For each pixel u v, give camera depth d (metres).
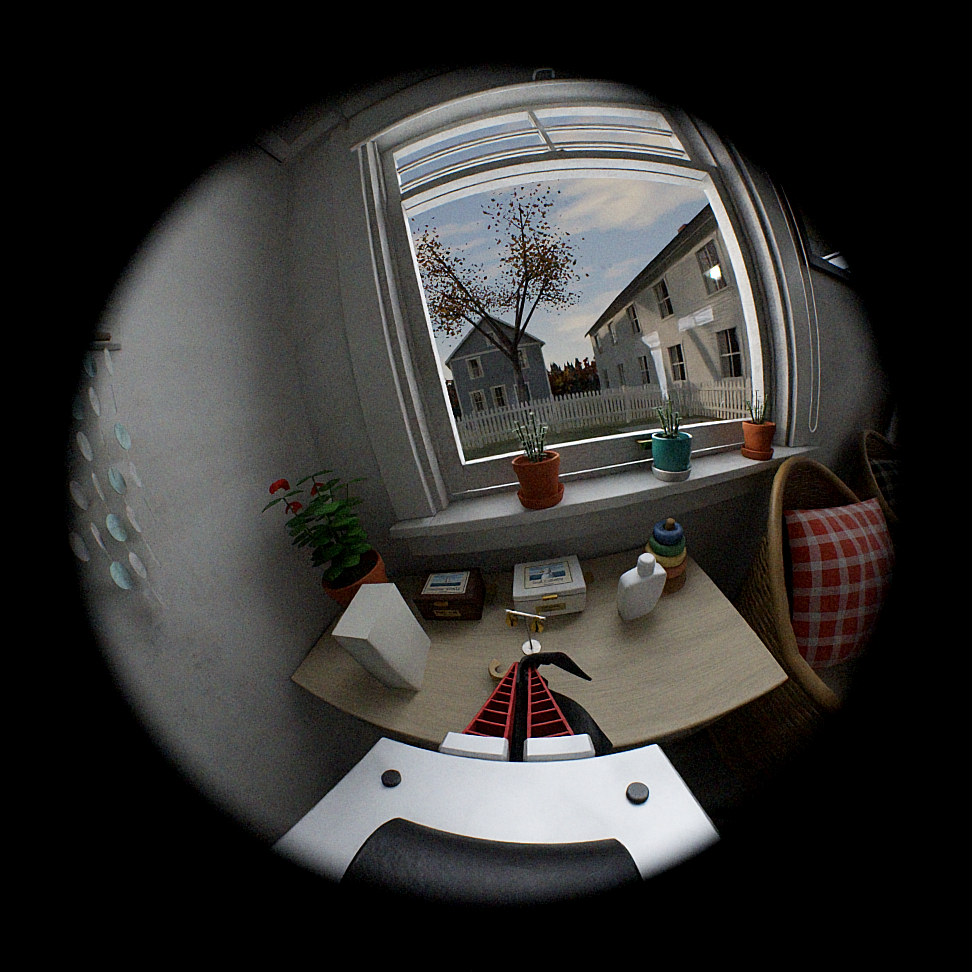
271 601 0.274
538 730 0.059
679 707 0.121
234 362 0.232
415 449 0.422
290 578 0.334
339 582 0.361
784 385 0.226
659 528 0.294
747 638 0.137
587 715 0.148
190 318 0.123
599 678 0.203
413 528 0.423
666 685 0.153
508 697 0.089
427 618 0.374
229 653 0.158
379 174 0.208
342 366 0.386
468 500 0.492
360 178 0.182
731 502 0.353
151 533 0.097
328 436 0.449
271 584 0.286
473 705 0.209
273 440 0.343
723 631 0.169
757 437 0.259
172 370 0.119
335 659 0.288
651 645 0.214
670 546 0.272
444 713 0.200
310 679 0.238
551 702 0.078
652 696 0.150
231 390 0.236
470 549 0.471
